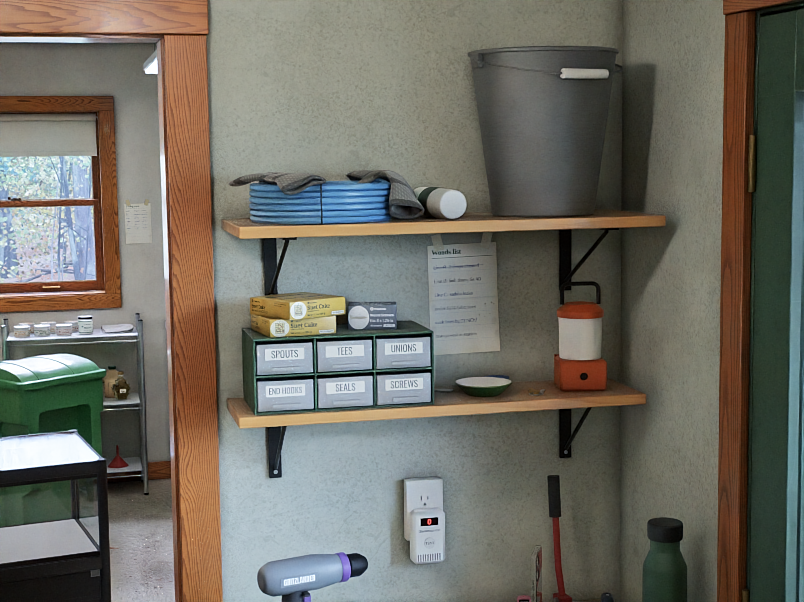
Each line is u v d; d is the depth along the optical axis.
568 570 2.816
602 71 2.422
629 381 2.751
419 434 2.709
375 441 2.689
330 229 2.337
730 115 2.253
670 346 2.555
